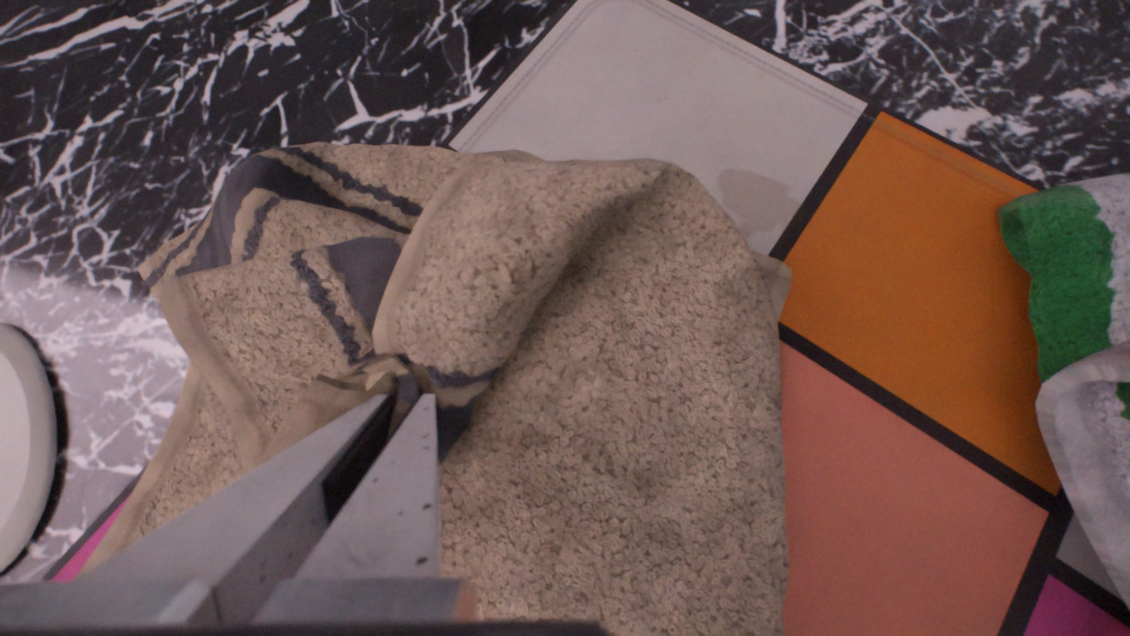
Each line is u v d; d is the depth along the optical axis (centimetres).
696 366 11.3
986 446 12.9
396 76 17.4
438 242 10.6
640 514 10.9
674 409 11.1
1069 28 17.0
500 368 11.5
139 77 17.7
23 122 17.2
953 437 13.0
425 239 10.9
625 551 10.9
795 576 12.1
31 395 14.0
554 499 10.7
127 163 16.6
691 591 10.8
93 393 14.4
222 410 13.1
